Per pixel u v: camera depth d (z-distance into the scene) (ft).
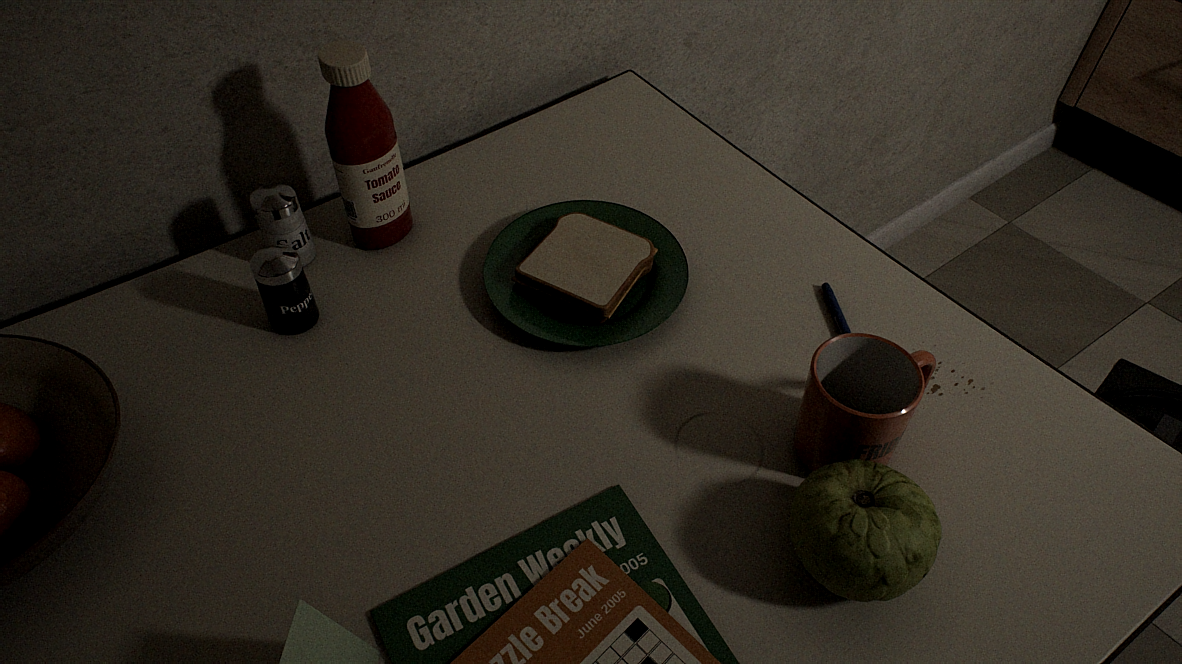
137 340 2.680
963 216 6.832
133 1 2.492
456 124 3.385
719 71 4.193
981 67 5.865
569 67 3.576
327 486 2.378
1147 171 6.921
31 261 2.742
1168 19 6.204
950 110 5.964
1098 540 2.343
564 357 2.678
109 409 2.324
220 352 2.659
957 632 2.172
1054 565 2.293
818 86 4.801
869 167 5.736
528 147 3.319
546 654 2.077
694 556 2.270
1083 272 6.468
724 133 4.512
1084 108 6.841
